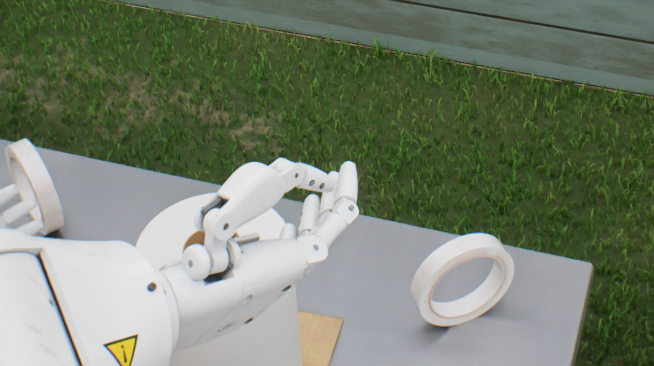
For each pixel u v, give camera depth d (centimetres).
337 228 71.7
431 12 289.2
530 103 281.1
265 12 303.9
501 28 286.1
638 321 232.0
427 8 288.9
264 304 69.4
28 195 133.2
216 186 136.9
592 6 275.3
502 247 118.4
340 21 298.7
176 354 90.9
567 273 126.4
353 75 292.2
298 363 98.0
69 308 58.2
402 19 292.9
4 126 276.3
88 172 138.8
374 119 279.2
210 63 295.3
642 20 273.7
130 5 315.6
